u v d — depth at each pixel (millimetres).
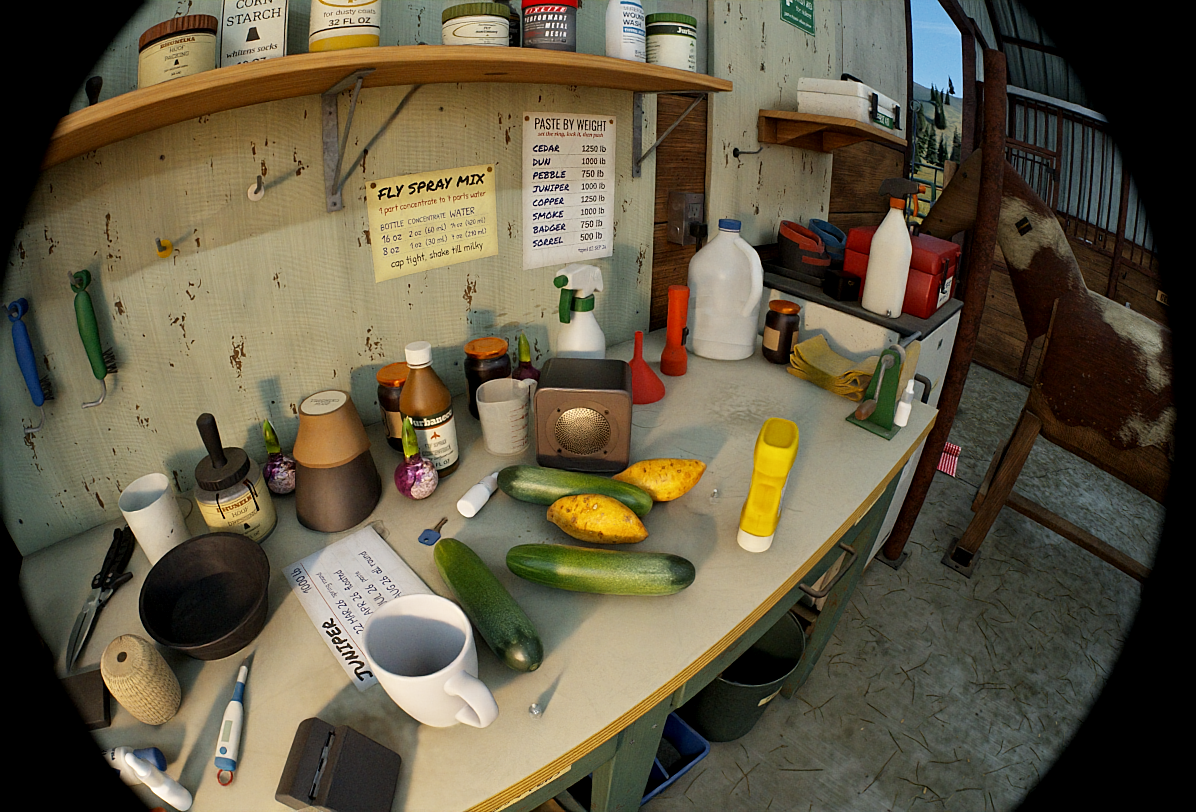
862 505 647
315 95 550
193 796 251
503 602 451
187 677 362
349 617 470
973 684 1142
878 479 677
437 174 717
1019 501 1592
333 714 369
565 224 899
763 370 995
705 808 974
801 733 1138
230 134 498
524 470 633
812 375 943
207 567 483
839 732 1118
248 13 376
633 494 601
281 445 712
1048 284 1266
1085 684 958
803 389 926
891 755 1011
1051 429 1324
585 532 566
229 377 623
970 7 2351
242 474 526
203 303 562
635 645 460
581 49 767
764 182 1217
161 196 467
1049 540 1633
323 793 259
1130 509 1673
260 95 447
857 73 1382
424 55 445
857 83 924
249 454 680
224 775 283
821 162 1363
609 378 665
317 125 572
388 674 314
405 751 348
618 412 652
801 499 647
